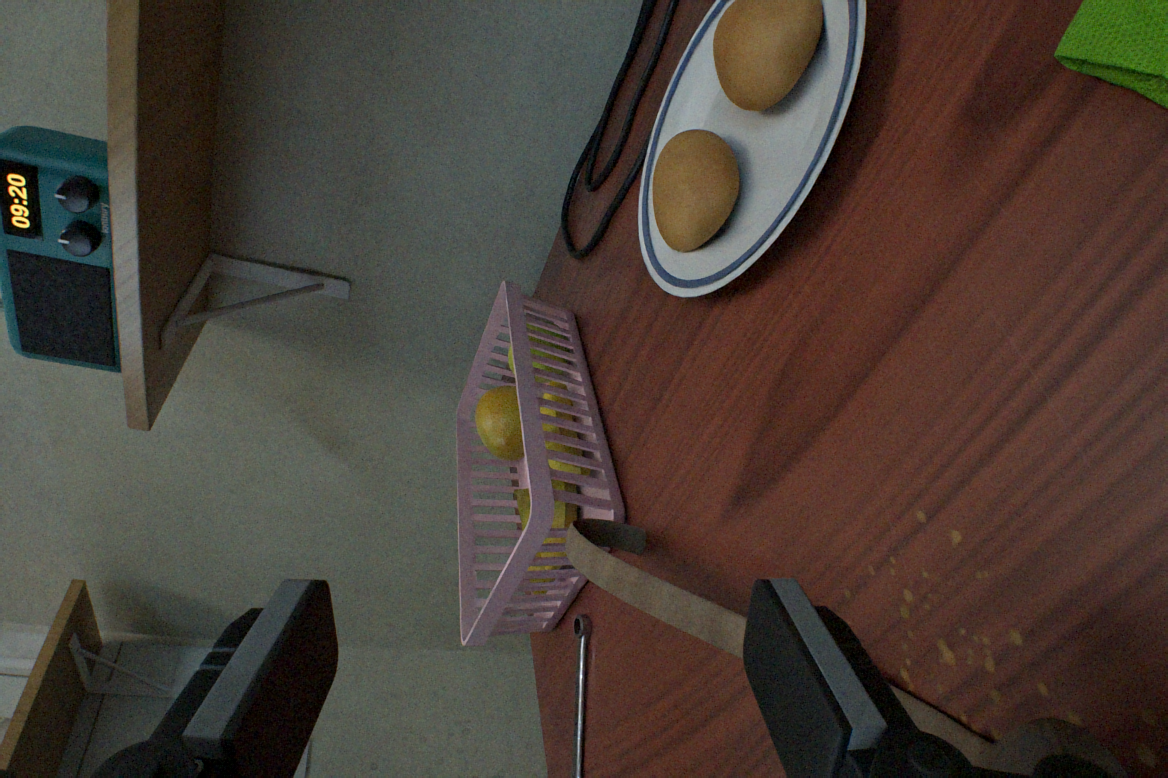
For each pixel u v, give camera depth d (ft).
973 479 0.599
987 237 0.627
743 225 1.057
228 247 2.058
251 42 1.671
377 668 3.849
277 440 2.658
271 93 1.772
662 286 1.185
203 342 2.277
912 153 0.741
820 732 0.270
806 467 0.828
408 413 2.692
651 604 0.868
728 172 1.027
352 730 3.502
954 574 0.598
